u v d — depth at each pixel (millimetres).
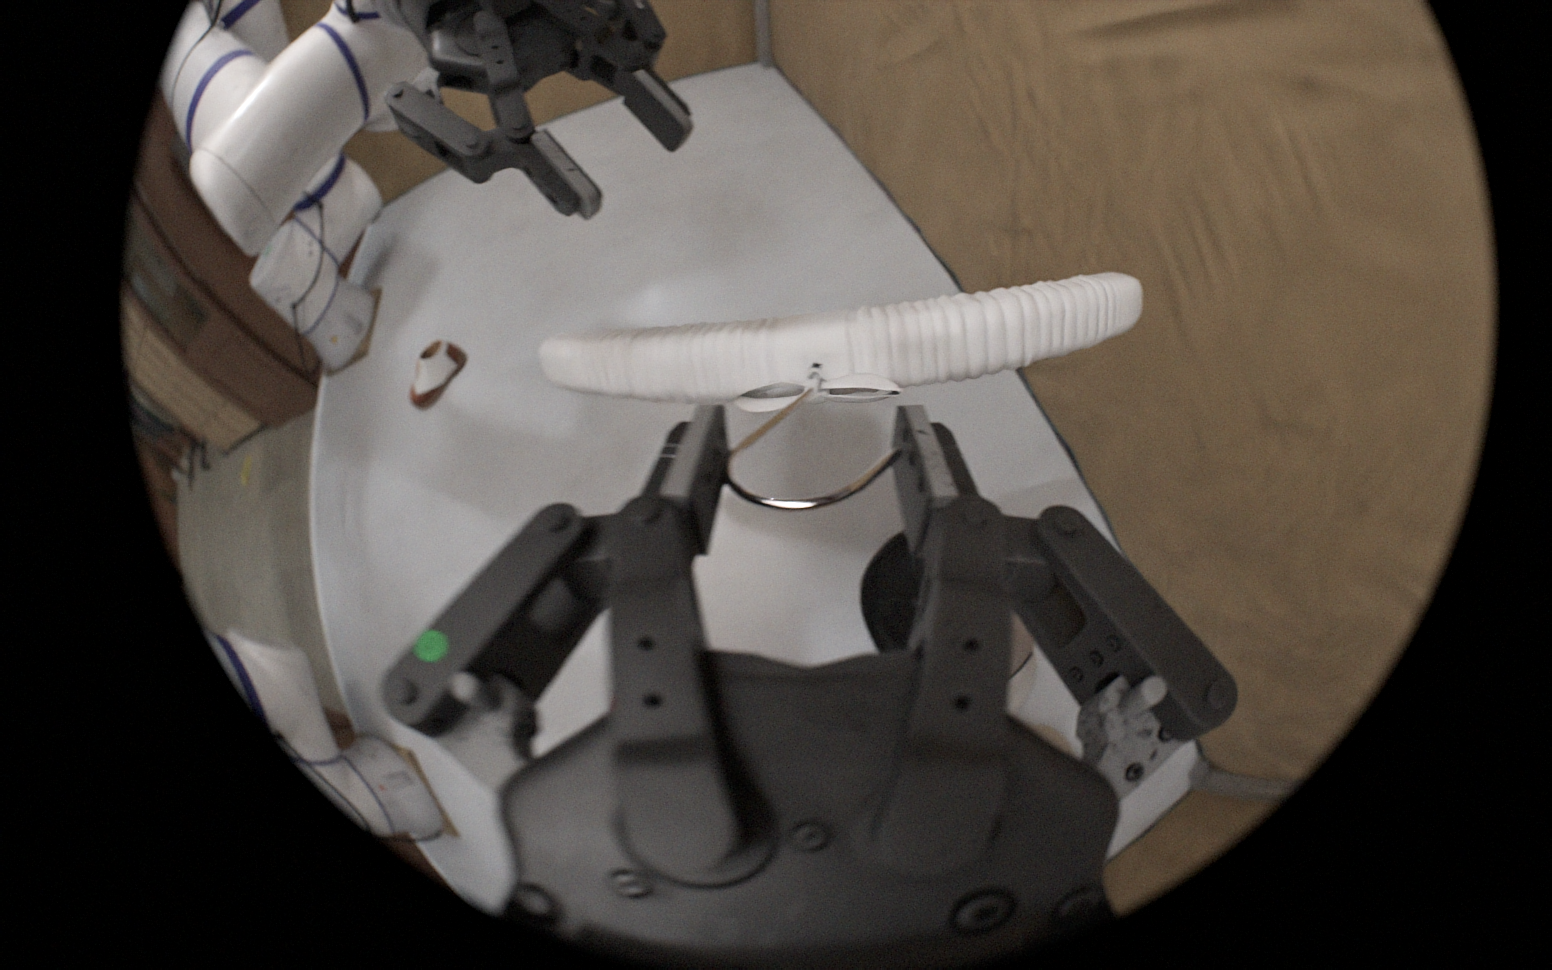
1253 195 173
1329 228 116
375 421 447
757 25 951
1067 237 384
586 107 941
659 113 160
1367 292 90
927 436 95
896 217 694
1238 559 206
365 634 232
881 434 487
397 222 733
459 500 404
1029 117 370
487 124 827
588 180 135
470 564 357
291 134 93
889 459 98
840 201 714
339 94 122
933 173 580
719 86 972
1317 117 100
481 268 635
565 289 606
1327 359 129
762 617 365
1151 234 281
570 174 132
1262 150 154
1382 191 64
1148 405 326
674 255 644
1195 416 266
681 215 696
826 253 646
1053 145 351
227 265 474
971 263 565
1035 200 404
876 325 170
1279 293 170
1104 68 259
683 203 713
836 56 709
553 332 561
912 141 589
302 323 377
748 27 959
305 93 93
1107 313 173
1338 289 116
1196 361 261
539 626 56
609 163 792
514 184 773
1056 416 472
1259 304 189
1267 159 152
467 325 564
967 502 73
